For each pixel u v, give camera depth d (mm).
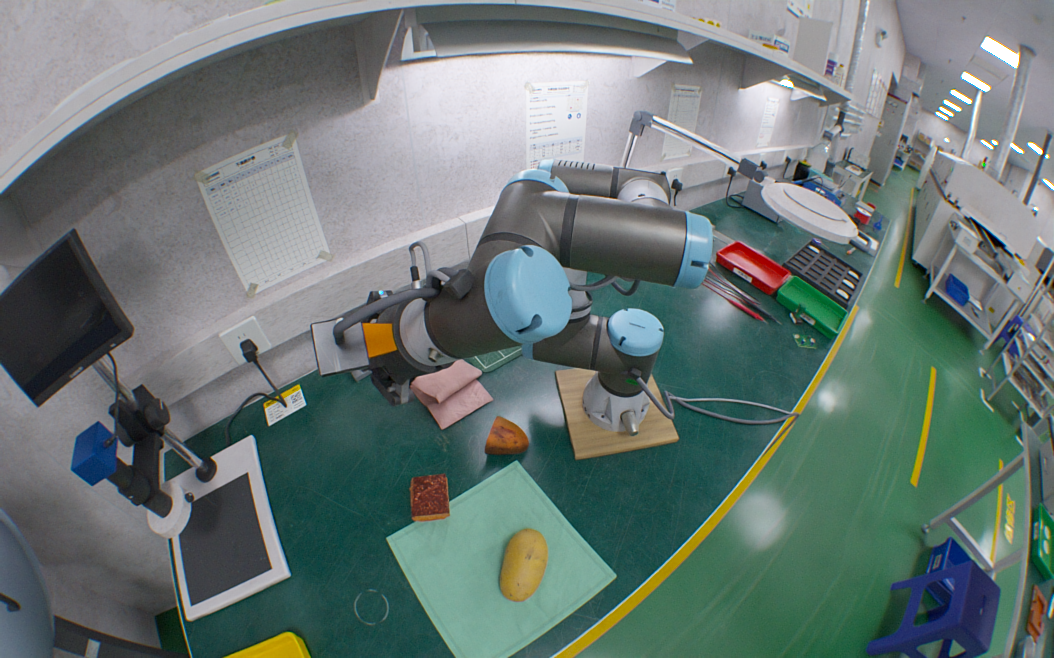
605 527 545
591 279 1007
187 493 377
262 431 648
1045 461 371
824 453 1372
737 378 758
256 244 552
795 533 1132
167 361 494
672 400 721
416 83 562
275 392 722
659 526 541
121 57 197
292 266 627
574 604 458
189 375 543
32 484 286
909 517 1052
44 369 199
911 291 2401
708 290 984
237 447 592
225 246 511
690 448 642
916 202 4680
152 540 647
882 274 2560
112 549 534
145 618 674
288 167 514
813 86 1158
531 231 262
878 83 2597
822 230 494
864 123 2911
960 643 357
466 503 574
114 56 186
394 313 304
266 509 512
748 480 1323
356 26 426
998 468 1046
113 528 526
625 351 541
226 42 204
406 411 702
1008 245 1593
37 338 181
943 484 1113
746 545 1131
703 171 1237
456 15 397
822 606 897
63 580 362
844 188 3716
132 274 399
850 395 1598
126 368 455
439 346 277
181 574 387
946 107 5468
